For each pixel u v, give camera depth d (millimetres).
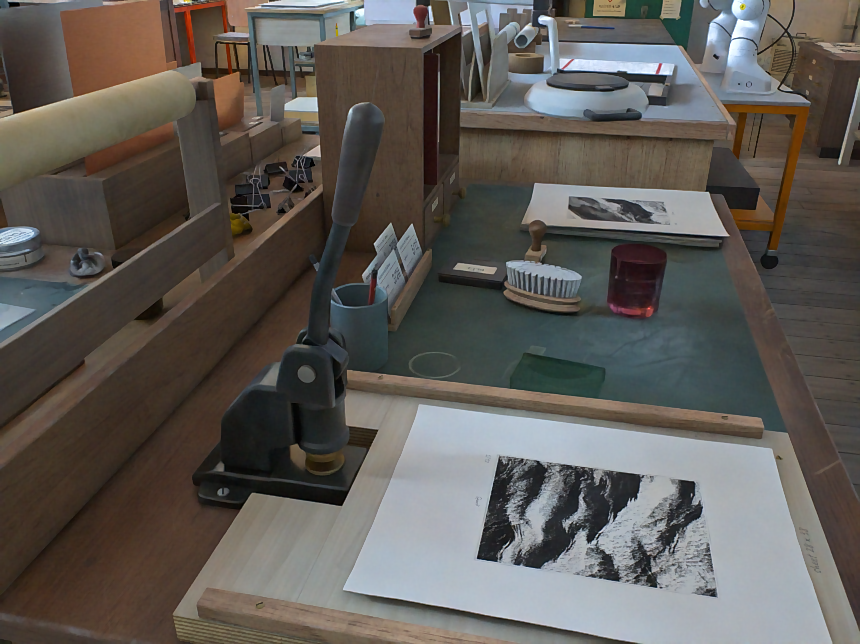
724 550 656
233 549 656
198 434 861
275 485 752
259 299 1115
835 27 6601
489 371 989
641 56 2664
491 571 632
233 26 7140
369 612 595
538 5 1401
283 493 755
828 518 739
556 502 712
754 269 1304
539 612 589
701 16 6785
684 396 936
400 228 1330
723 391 947
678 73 2316
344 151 606
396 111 1238
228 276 1008
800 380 972
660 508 705
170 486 778
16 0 5103
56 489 704
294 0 5173
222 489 753
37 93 1335
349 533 675
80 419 729
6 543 647
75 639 619
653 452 779
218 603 583
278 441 739
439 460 768
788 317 2816
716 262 1331
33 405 895
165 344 869
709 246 1398
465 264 1276
